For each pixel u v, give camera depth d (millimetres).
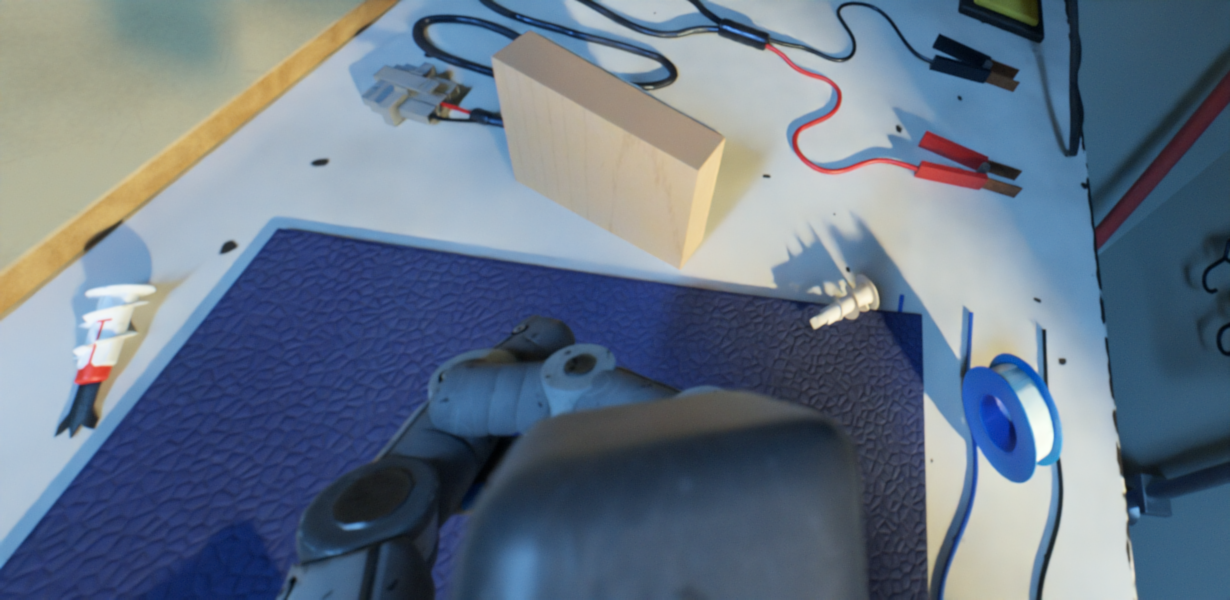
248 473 163
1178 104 798
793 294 276
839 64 394
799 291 279
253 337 183
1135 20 706
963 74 432
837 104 366
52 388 158
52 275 174
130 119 199
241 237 202
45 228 171
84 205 178
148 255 187
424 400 192
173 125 204
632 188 229
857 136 359
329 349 190
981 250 338
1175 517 697
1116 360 918
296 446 171
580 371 110
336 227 217
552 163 237
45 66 198
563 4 335
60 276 174
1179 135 683
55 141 186
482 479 105
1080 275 353
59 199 177
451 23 297
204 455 161
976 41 473
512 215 248
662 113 217
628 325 235
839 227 311
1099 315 338
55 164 182
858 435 242
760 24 390
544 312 226
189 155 207
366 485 86
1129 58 748
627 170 222
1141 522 744
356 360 191
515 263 233
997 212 362
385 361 194
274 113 234
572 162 231
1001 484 253
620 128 205
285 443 170
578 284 238
